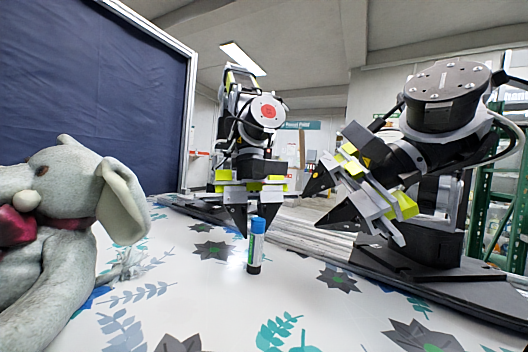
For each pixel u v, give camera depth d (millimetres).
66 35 582
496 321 283
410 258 374
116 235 215
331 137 6254
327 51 3210
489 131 233
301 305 273
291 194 376
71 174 204
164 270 323
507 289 328
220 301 266
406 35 2712
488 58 2516
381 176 265
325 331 236
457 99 190
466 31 2587
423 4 2223
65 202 202
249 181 348
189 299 265
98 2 622
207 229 518
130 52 726
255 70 4040
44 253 192
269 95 328
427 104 202
